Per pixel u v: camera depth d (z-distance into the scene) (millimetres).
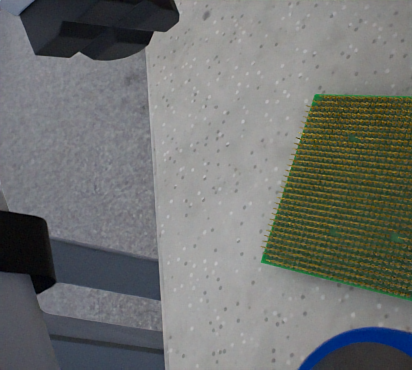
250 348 173
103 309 1741
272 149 187
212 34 217
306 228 166
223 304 183
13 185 2201
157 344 291
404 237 148
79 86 2104
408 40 168
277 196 181
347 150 164
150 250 1685
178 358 189
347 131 165
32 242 84
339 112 169
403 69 166
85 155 1981
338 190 163
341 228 159
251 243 183
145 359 278
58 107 2151
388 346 67
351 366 69
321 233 163
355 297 158
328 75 181
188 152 209
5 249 81
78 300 1818
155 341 297
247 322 176
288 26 196
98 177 1910
